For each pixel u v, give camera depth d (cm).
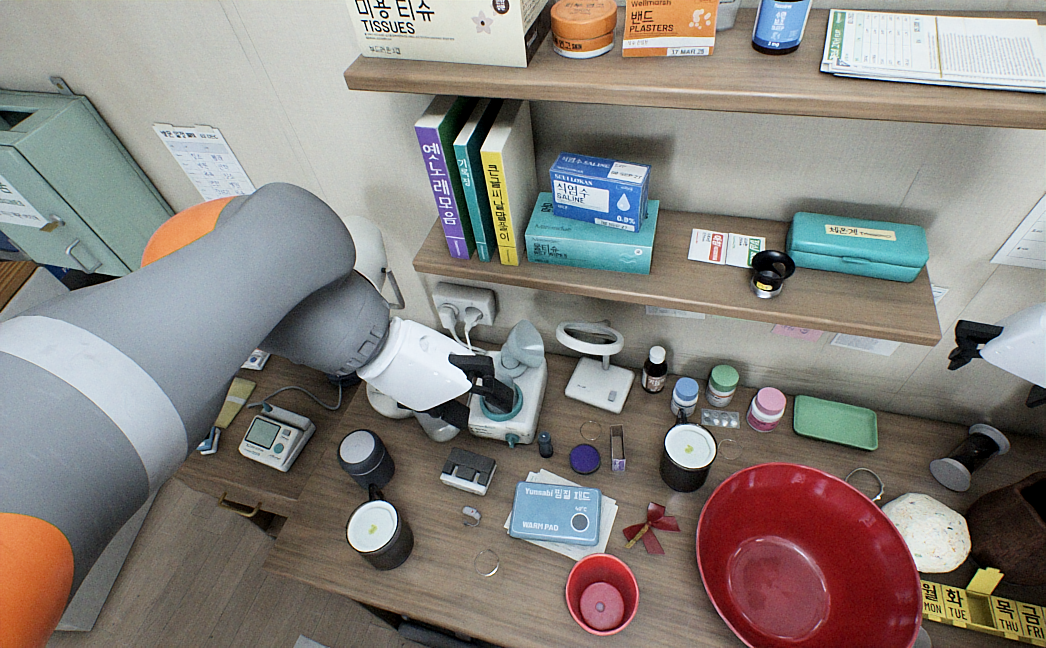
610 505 96.5
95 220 102.1
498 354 110.9
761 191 75.2
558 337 89.3
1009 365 63.8
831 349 95.0
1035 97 43.4
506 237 72.9
